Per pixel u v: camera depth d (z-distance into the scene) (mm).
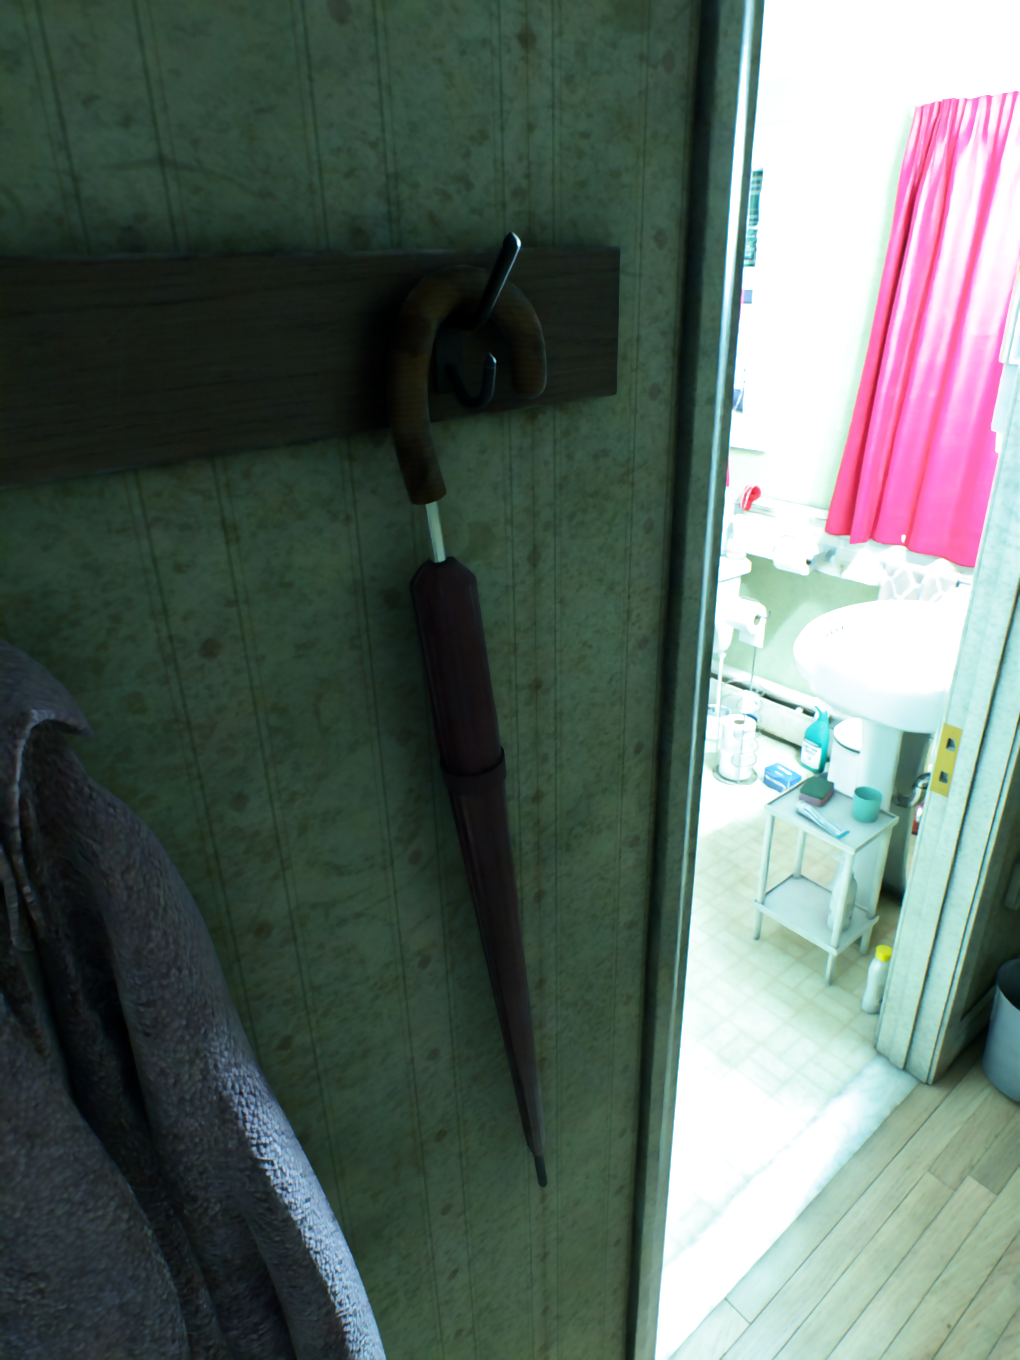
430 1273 901
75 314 409
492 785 635
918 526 2592
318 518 544
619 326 653
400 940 713
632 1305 1258
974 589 1554
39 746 420
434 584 557
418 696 642
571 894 847
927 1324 1517
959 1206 1703
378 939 696
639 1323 1270
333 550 558
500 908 697
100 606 476
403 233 520
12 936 410
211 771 552
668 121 621
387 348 517
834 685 1933
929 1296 1557
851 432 2697
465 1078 832
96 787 437
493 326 560
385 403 528
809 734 3110
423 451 520
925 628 2332
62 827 438
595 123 582
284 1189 535
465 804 645
